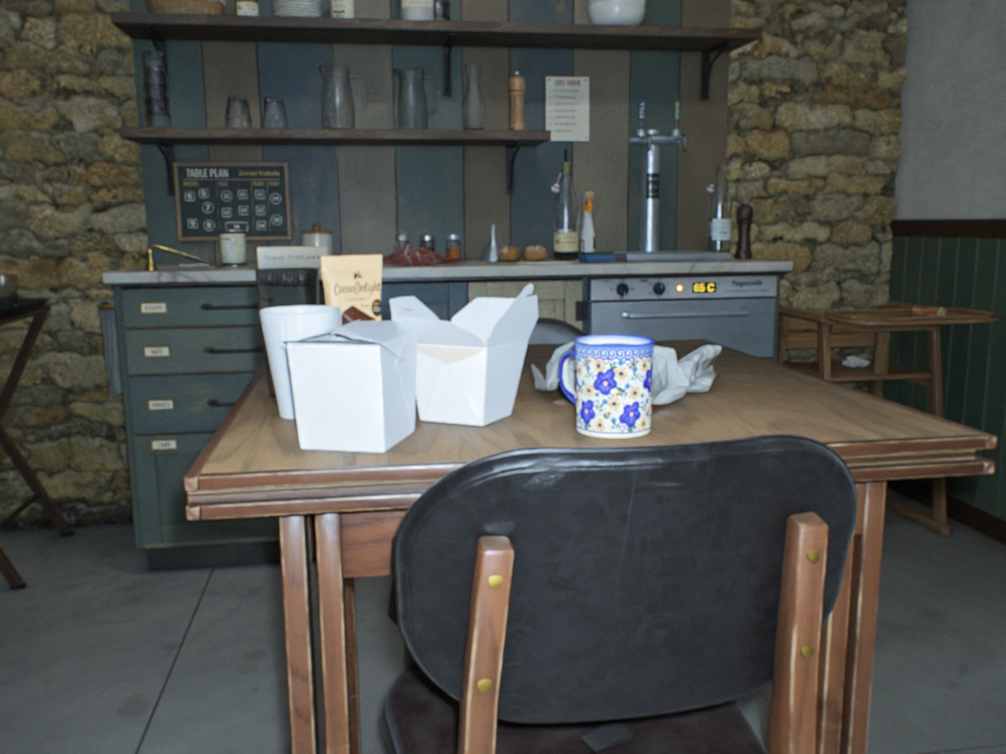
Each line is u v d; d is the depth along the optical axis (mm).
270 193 2955
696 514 741
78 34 2850
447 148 3030
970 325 2994
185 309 2526
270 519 2666
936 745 1776
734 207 3288
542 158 3089
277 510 794
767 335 2817
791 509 772
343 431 857
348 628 1509
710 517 746
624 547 741
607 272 2672
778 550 788
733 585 786
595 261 2774
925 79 3196
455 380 954
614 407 895
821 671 1007
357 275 1071
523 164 3082
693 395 1122
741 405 1059
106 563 2773
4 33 2816
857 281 3438
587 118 3085
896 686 2001
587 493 715
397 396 884
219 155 2918
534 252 2866
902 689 1988
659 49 3057
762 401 1081
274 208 2965
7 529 3070
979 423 2967
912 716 1880
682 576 765
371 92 2962
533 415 1014
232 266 2720
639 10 2869
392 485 820
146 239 2987
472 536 730
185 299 2521
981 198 2933
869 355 3490
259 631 2300
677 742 981
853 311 2846
